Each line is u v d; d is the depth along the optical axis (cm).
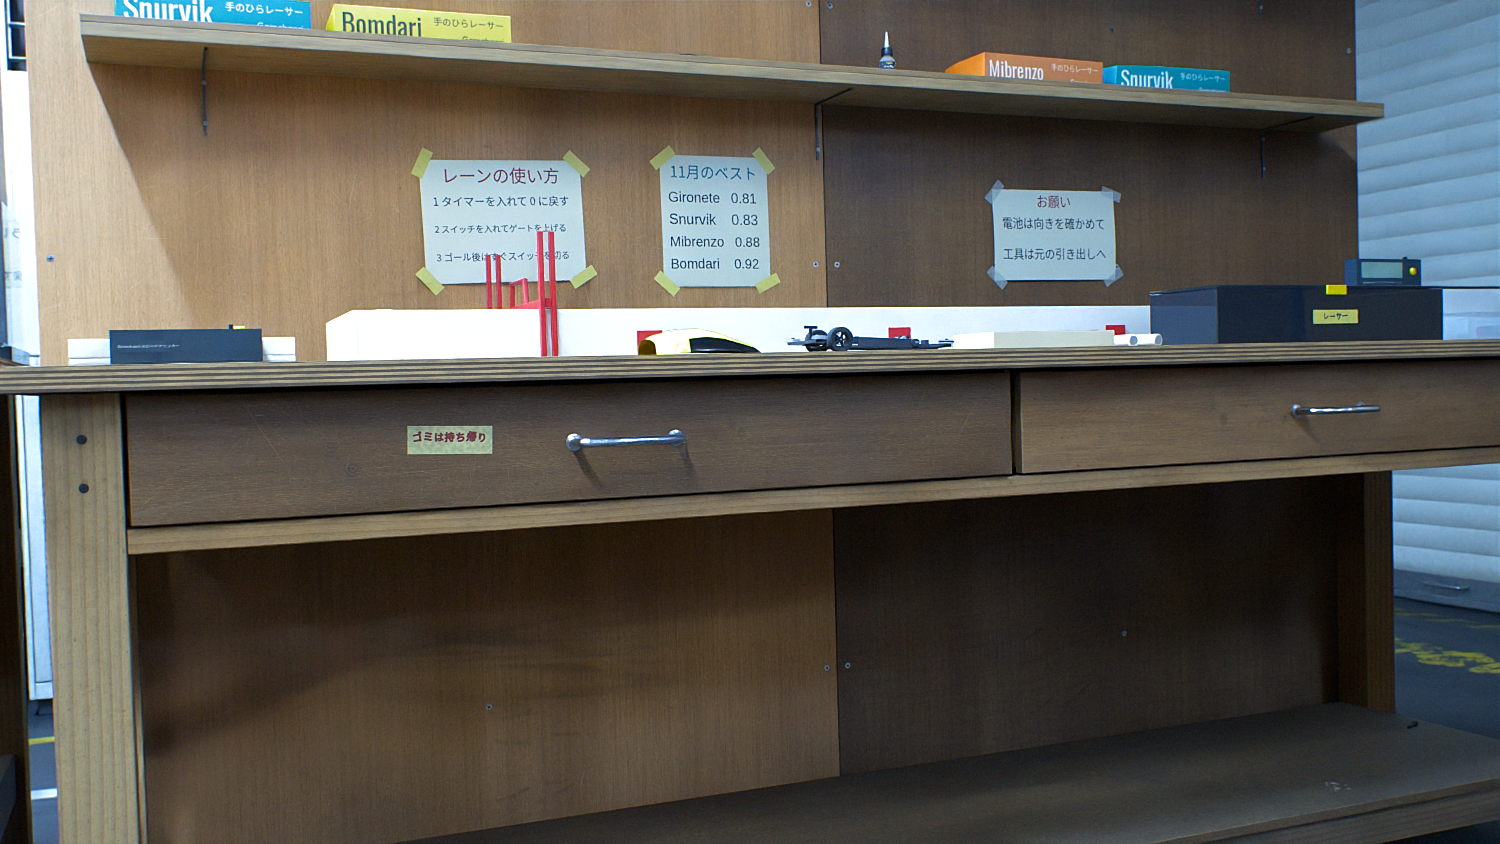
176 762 161.6
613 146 180.5
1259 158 221.5
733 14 186.5
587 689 180.4
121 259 158.4
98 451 116.6
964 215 200.9
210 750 163.0
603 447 133.4
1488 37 383.9
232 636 163.7
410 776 171.9
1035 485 153.0
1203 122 213.9
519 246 175.7
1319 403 167.7
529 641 177.4
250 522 121.8
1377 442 171.4
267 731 165.4
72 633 116.1
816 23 191.3
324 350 167.1
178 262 160.7
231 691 163.7
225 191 162.5
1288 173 223.9
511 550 176.3
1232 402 162.6
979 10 201.2
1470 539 395.4
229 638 163.5
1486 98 385.7
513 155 175.4
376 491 125.3
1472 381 177.5
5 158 308.8
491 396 129.1
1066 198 207.4
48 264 155.5
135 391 125.8
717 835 166.9
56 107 155.5
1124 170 211.5
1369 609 220.2
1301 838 169.3
